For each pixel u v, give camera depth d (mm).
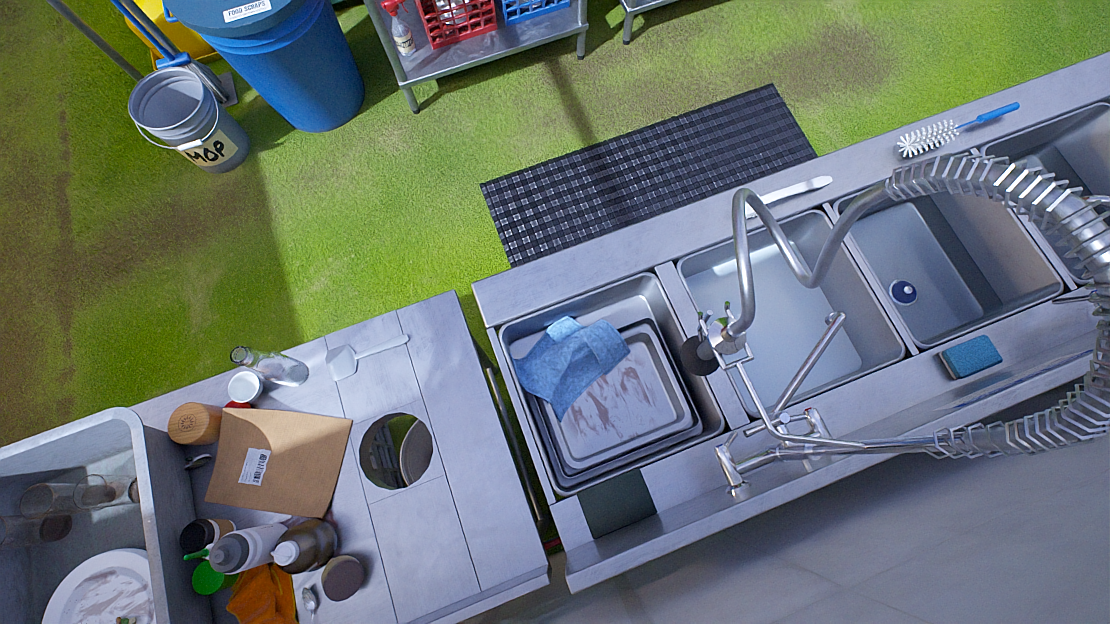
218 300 2252
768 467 1143
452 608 1034
